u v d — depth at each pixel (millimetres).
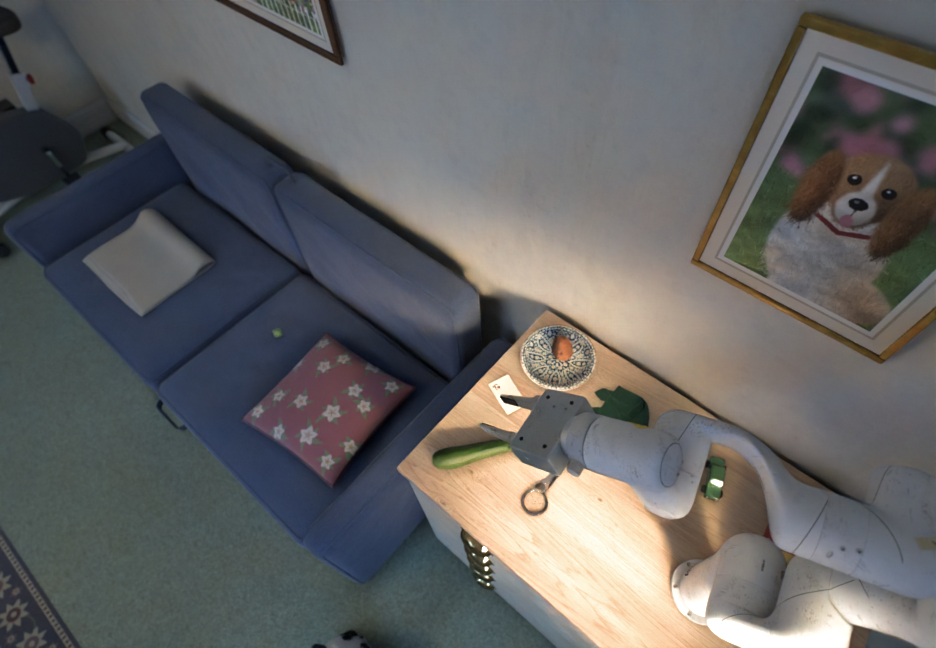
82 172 3153
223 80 1983
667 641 1075
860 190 745
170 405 1852
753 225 895
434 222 1652
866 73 649
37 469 2188
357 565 1660
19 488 2148
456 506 1228
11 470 2189
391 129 1460
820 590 758
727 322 1114
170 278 2114
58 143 2884
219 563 1976
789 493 630
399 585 1919
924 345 859
